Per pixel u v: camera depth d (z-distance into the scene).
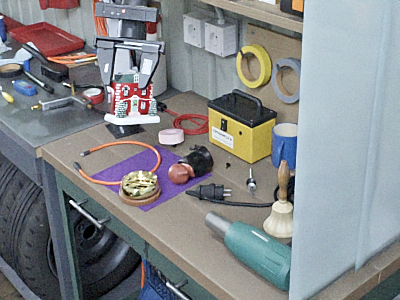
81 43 2.446
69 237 1.866
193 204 1.458
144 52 1.267
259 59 1.641
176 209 1.442
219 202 1.445
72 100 1.999
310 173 1.561
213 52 1.795
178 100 1.961
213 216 1.320
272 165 1.600
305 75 1.550
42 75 2.229
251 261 1.210
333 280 1.216
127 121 1.255
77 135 1.777
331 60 1.502
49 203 1.904
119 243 2.444
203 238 1.344
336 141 1.574
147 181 1.525
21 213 2.140
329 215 1.393
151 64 1.265
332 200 1.454
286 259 1.162
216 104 1.640
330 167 1.583
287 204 1.338
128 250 2.437
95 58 2.194
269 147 1.622
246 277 1.232
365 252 1.287
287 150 1.546
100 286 2.400
